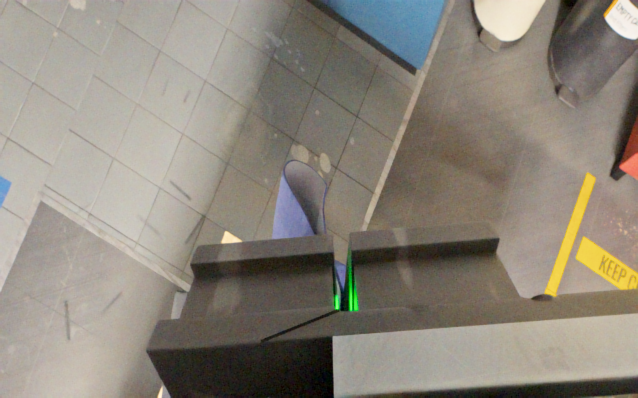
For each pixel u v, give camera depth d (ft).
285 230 0.774
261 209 4.376
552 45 4.664
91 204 4.202
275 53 4.430
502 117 4.675
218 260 0.181
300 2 4.471
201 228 4.314
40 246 4.142
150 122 4.280
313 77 4.466
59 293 4.150
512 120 4.686
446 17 4.630
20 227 4.128
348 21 4.417
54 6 4.211
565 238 4.717
